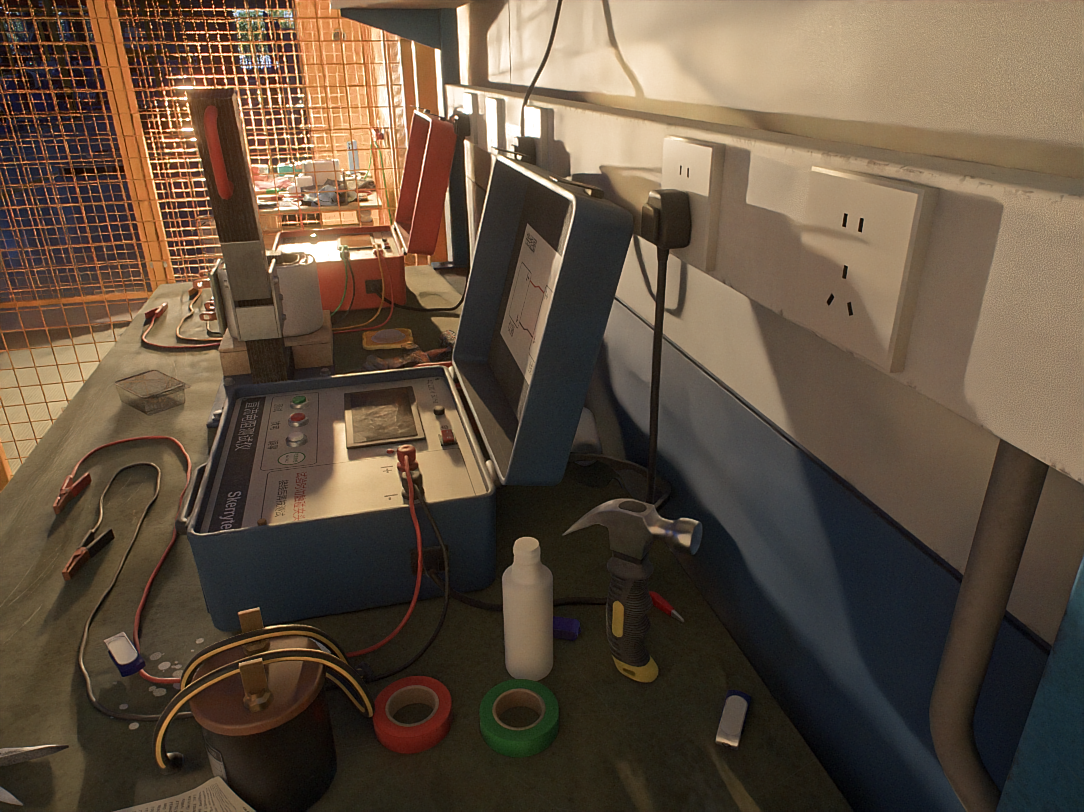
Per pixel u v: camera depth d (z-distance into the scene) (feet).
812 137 1.700
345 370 4.195
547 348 2.118
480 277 3.117
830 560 1.819
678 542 1.820
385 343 4.533
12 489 3.054
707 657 2.152
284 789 1.659
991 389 1.028
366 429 2.756
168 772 1.731
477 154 5.846
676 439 2.656
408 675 2.102
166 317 5.116
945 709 1.240
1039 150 1.153
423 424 2.816
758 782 1.779
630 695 2.027
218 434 2.659
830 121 1.632
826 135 1.651
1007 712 1.339
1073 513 1.167
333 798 1.753
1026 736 1.036
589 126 2.534
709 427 2.386
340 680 2.037
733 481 2.267
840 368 1.696
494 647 2.199
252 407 2.973
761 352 2.024
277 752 1.614
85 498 2.984
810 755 1.846
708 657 2.152
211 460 2.485
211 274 3.950
